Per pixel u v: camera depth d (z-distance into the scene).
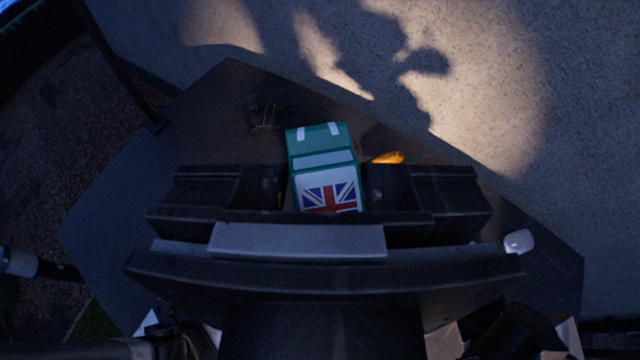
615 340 0.806
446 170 0.066
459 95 0.477
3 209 1.102
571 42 0.230
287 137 0.154
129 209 0.439
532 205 0.549
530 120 0.395
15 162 1.333
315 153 0.153
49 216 1.146
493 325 0.165
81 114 1.609
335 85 0.694
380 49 0.509
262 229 0.051
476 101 0.459
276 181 0.114
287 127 0.556
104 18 1.202
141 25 1.012
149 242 0.411
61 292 0.932
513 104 0.400
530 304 0.372
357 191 0.142
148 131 0.539
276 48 0.694
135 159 0.498
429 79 0.496
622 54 0.169
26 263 0.524
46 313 0.844
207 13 0.703
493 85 0.403
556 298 0.372
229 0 0.607
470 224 0.059
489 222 0.464
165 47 1.078
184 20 0.799
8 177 1.250
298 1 0.509
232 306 0.052
